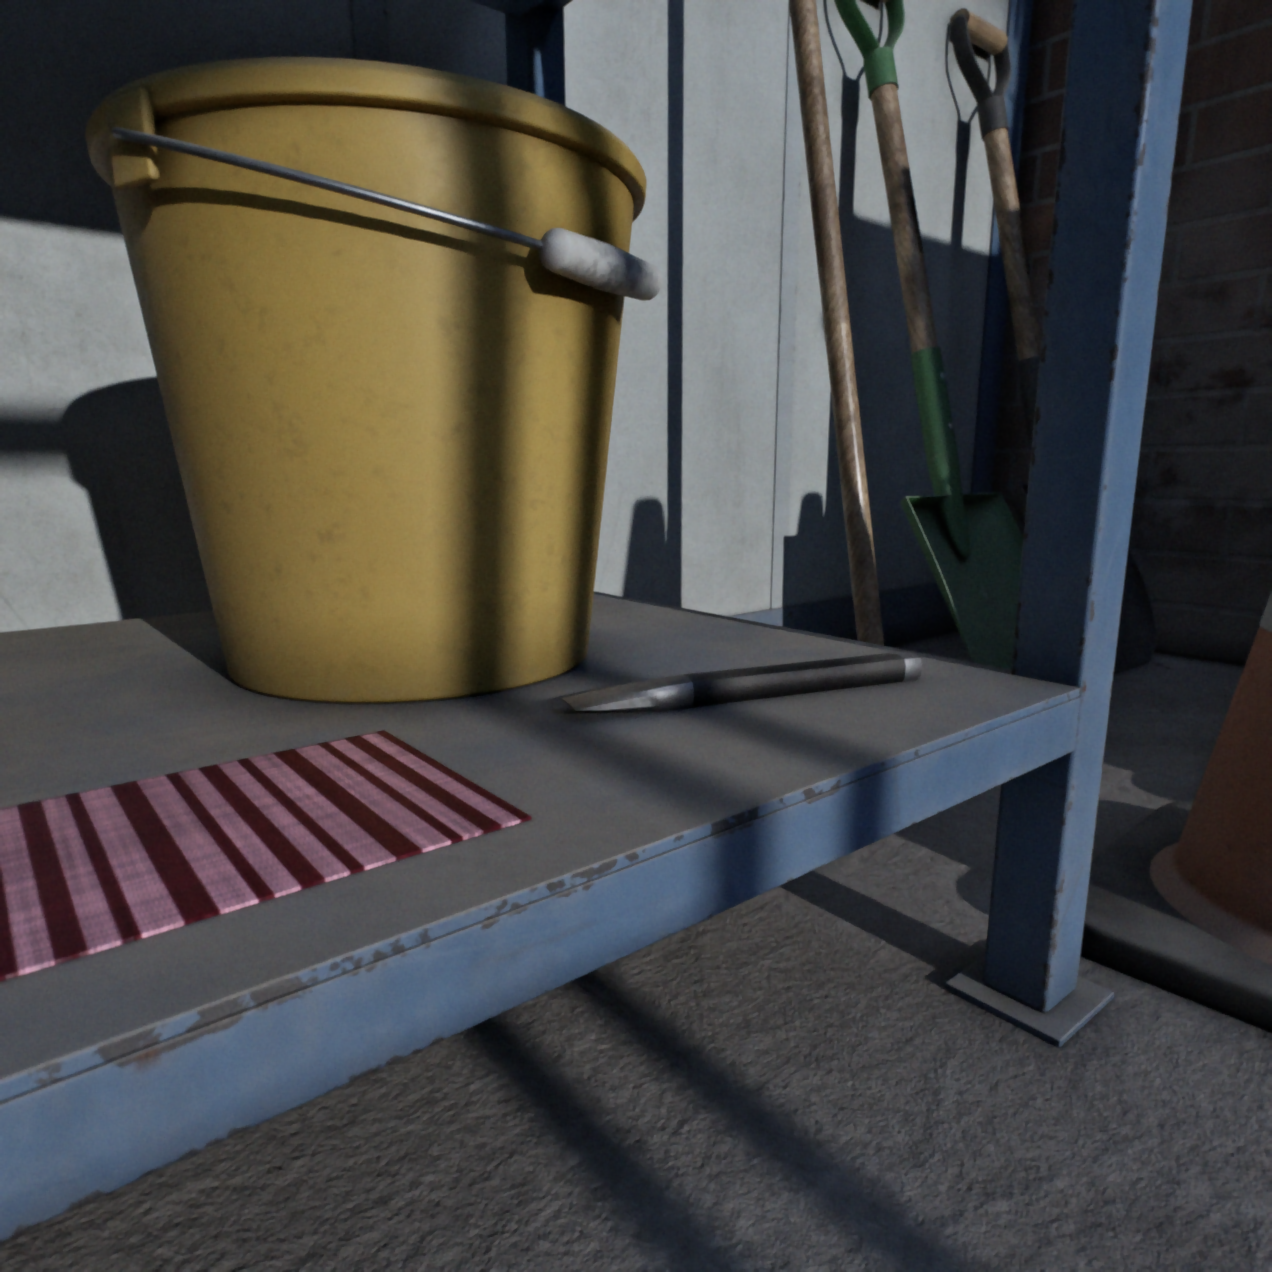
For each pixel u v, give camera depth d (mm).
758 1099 430
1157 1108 423
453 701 423
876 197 1289
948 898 628
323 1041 204
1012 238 1344
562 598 456
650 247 1041
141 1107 180
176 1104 185
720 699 414
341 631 405
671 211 1052
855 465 882
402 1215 364
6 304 664
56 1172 172
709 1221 361
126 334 717
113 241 701
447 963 223
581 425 437
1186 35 402
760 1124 414
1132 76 391
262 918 221
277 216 348
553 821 280
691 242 1079
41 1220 171
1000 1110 422
